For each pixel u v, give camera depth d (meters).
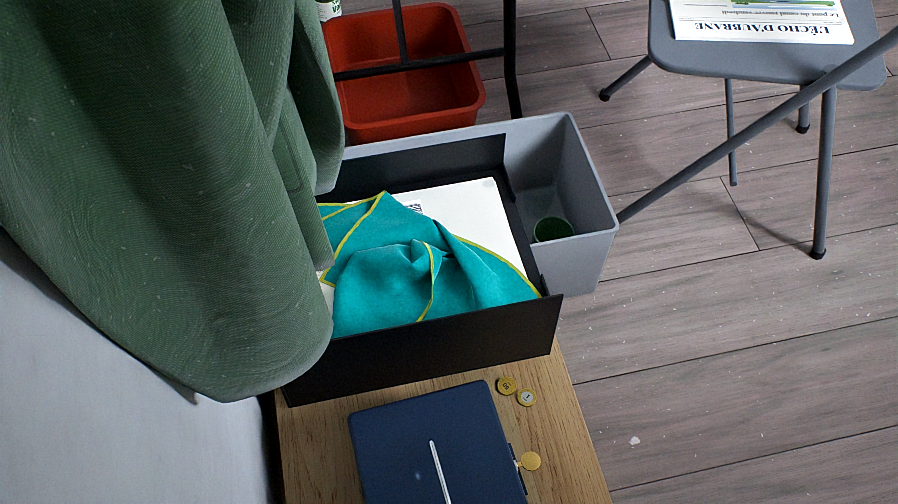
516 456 0.922
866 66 1.271
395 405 0.864
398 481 0.816
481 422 0.853
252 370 0.566
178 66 0.324
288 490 0.899
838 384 1.453
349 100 1.854
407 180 1.043
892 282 1.578
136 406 0.469
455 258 0.969
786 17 1.327
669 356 1.485
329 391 0.942
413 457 0.831
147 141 0.369
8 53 0.308
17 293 0.332
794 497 1.336
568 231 1.551
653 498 1.335
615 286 1.572
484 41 1.976
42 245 0.332
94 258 0.403
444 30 1.894
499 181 1.053
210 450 0.646
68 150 0.359
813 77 1.256
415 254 0.946
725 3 1.347
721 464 1.368
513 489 0.812
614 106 1.850
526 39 1.980
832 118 1.308
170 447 0.527
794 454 1.379
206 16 0.312
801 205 1.687
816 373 1.466
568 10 2.046
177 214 0.417
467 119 1.705
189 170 0.381
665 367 1.472
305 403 0.955
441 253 0.958
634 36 1.987
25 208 0.315
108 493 0.396
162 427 0.516
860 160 1.758
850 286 1.573
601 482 0.905
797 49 1.293
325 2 1.873
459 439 0.842
